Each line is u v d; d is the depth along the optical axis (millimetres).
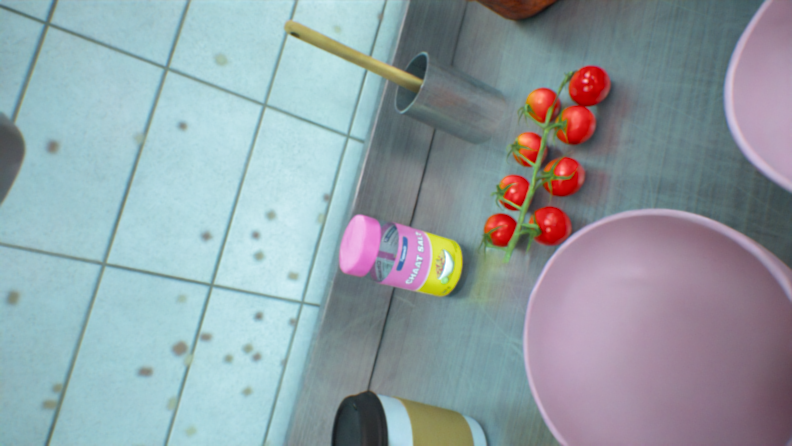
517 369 301
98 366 391
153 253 408
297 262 469
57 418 379
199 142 423
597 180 285
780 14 171
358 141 496
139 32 398
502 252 350
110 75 389
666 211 182
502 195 326
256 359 452
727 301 190
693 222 173
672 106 251
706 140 228
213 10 425
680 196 232
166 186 412
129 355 402
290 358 468
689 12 257
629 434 203
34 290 369
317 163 476
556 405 216
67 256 379
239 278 443
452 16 522
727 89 172
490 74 440
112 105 391
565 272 237
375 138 482
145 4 400
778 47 177
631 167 264
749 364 178
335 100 483
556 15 370
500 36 442
